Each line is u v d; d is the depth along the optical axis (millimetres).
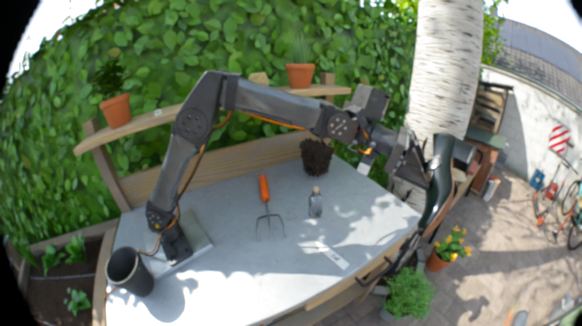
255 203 590
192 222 480
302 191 647
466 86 447
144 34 408
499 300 666
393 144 349
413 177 342
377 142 362
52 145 275
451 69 439
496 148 1426
